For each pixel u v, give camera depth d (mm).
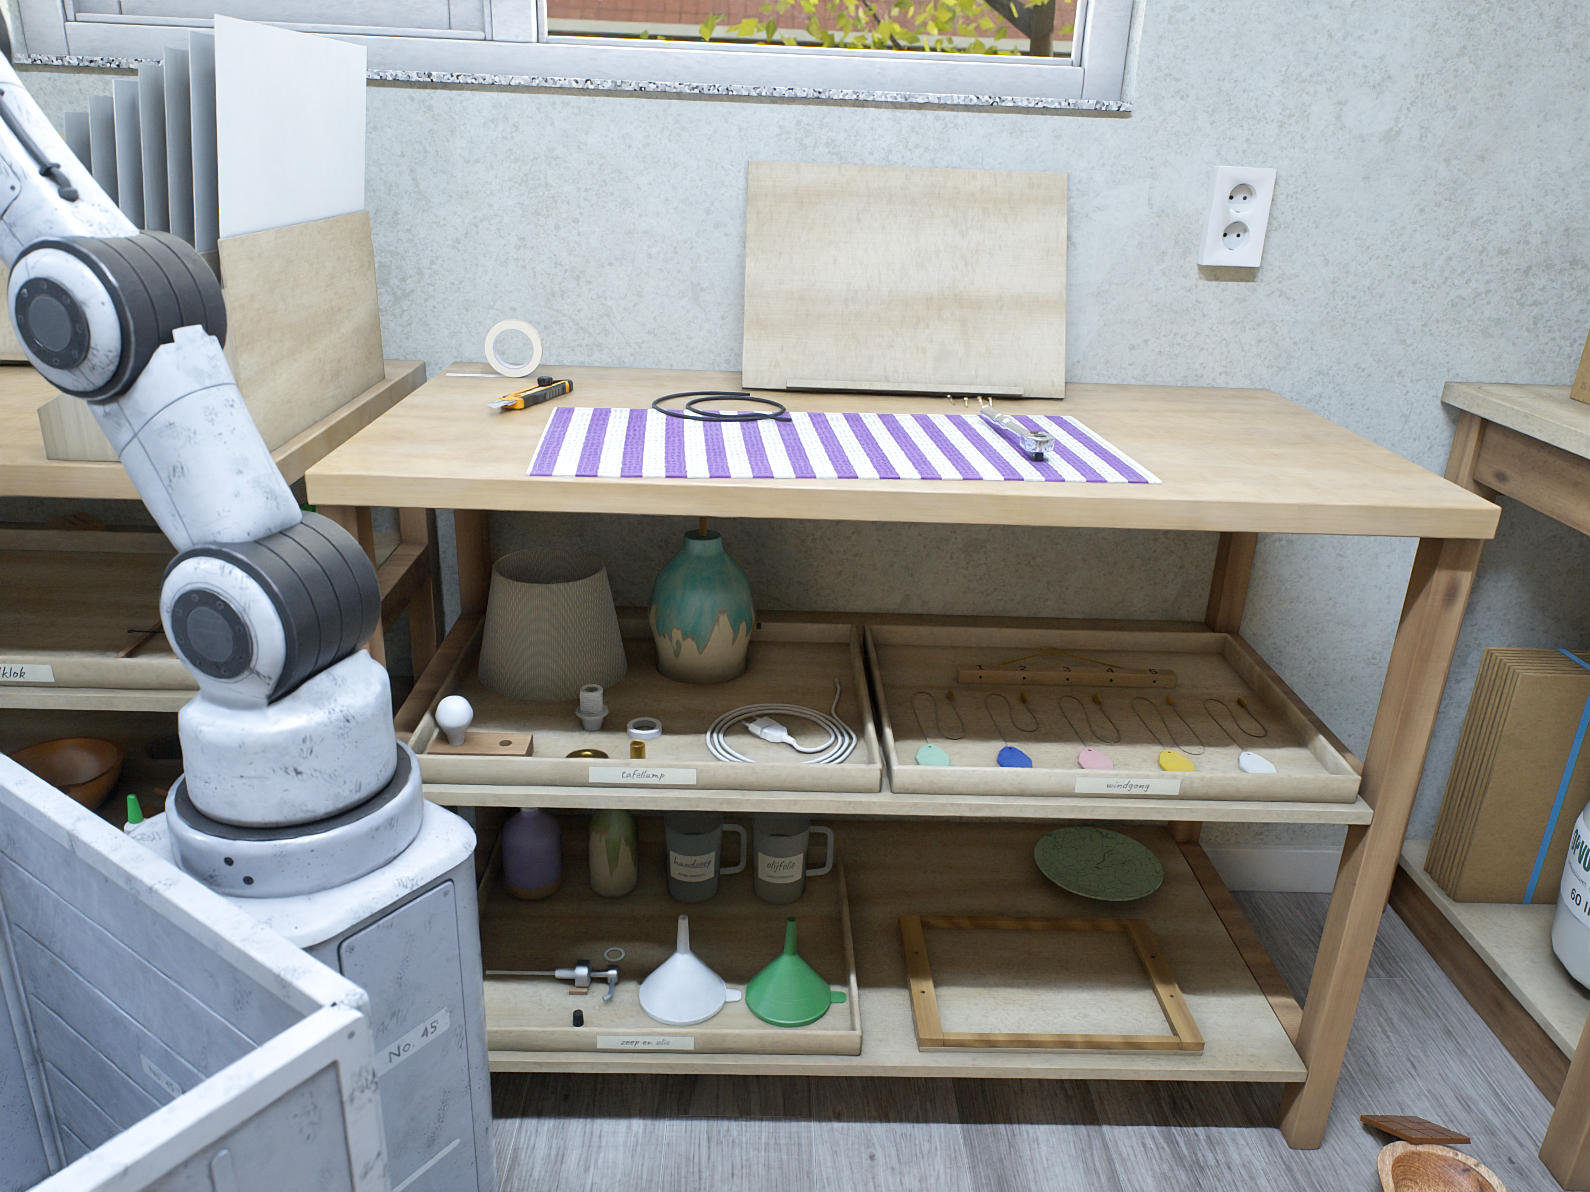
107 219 864
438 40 1605
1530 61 1595
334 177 1366
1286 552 1849
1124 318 1709
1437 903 1872
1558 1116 1503
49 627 1400
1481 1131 1578
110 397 876
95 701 1259
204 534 883
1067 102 1589
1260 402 1649
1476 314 1719
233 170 1102
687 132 1603
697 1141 1511
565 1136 1510
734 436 1340
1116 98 1651
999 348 1604
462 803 1316
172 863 965
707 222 1647
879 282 1603
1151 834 1985
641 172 1620
